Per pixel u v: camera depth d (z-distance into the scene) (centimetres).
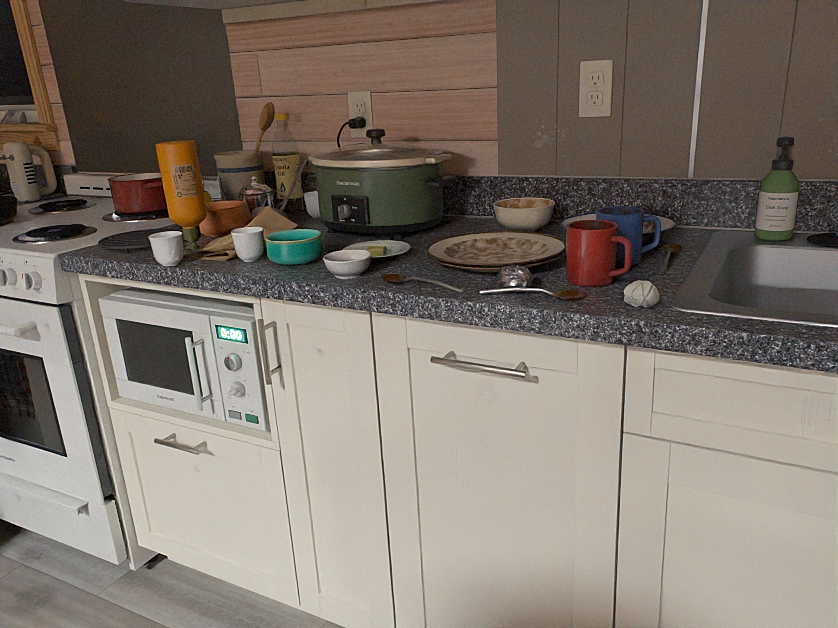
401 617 145.6
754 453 99.2
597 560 117.7
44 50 230.2
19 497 195.8
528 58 155.3
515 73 157.8
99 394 170.5
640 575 114.6
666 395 103.5
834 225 130.1
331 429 139.3
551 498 119.1
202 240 162.9
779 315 95.5
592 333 101.2
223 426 155.5
